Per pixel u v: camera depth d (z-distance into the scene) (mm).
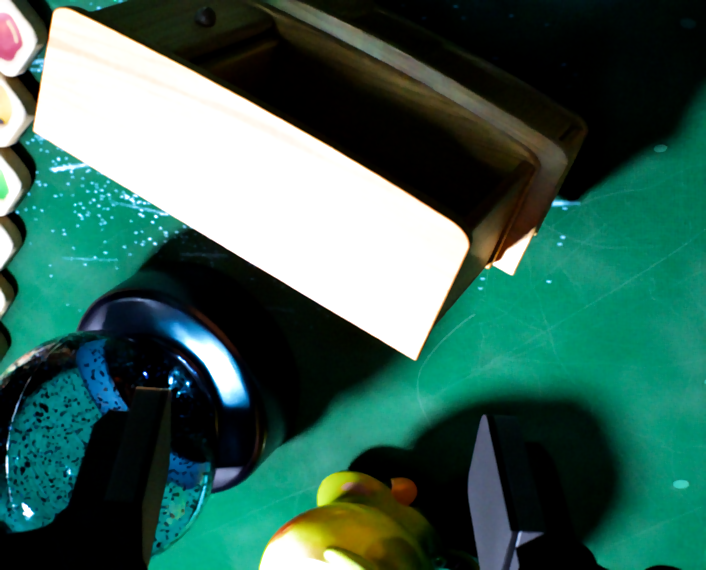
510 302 459
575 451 476
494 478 189
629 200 414
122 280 567
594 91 402
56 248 581
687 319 423
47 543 162
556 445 479
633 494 470
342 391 526
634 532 479
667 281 421
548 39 402
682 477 455
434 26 422
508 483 183
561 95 409
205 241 527
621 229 421
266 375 506
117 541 158
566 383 463
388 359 504
